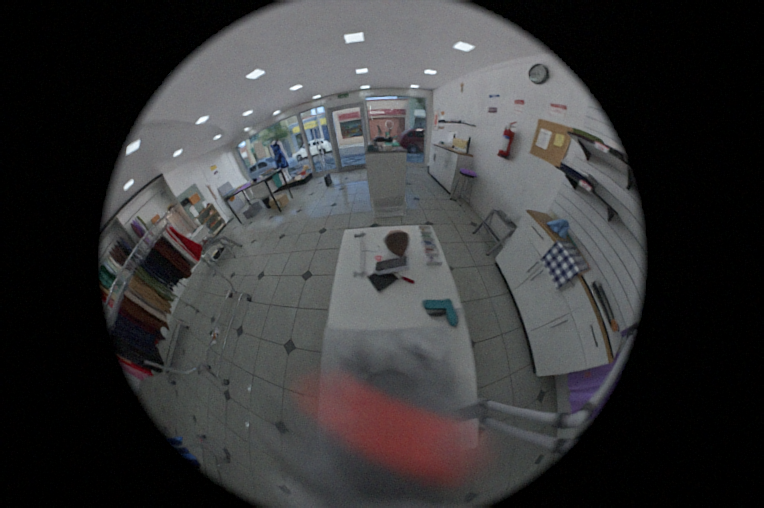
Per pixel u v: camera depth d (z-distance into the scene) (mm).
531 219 717
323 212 2367
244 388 664
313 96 1961
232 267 1735
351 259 751
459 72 813
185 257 555
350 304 588
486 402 144
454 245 1586
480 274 1285
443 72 960
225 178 2830
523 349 690
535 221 677
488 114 974
